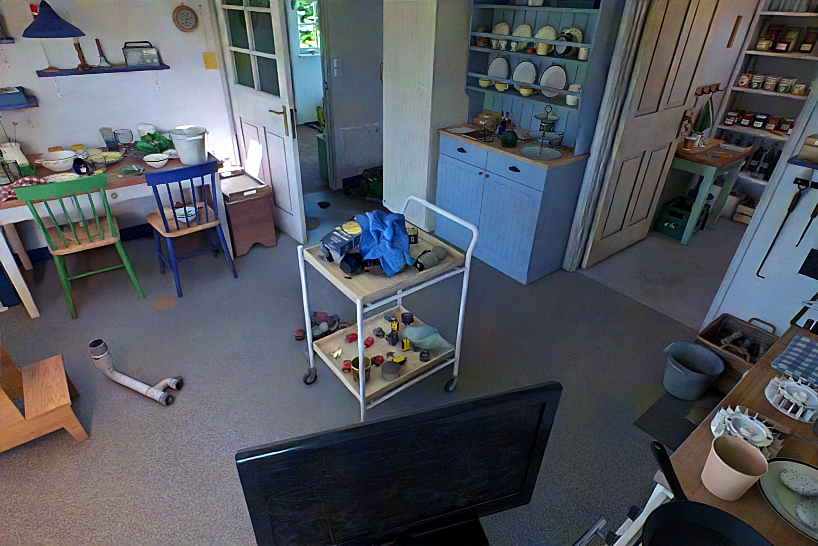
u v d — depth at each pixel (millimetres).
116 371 2342
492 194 3168
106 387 2300
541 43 2800
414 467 1445
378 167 4528
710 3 2855
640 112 2916
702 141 3638
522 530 1731
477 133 3245
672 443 2083
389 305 2955
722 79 3783
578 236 3211
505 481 1649
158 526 1714
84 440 2030
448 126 3482
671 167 3660
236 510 1773
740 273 2471
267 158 3550
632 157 3113
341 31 3986
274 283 3146
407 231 2005
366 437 1289
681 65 2968
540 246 3088
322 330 2655
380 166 4540
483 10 3142
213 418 2149
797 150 2125
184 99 3463
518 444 1549
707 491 983
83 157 2963
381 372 2099
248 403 2232
